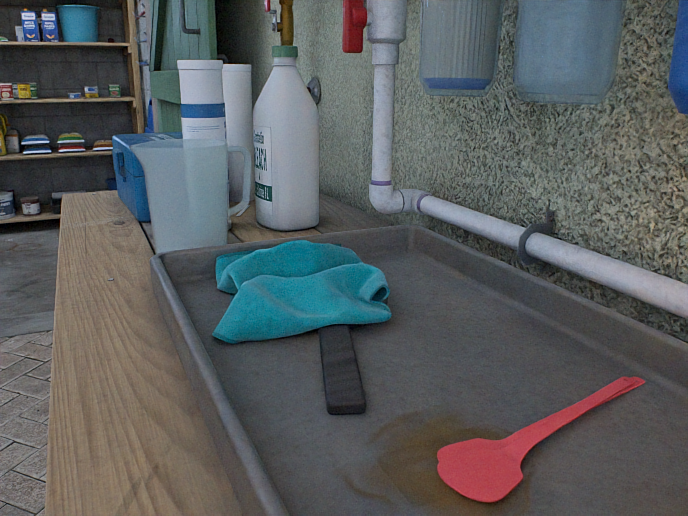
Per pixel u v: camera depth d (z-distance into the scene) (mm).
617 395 413
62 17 3652
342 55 1025
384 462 343
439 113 777
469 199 737
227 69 992
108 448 359
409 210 802
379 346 492
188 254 632
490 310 571
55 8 3683
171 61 1827
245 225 900
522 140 635
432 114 793
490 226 649
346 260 604
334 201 1080
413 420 386
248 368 452
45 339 2276
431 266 701
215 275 652
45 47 3850
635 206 511
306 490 319
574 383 434
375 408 400
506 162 664
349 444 360
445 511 303
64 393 420
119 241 807
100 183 4318
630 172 511
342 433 371
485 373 449
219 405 338
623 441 364
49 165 4130
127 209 999
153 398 416
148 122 3496
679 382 422
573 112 562
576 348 491
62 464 343
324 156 1154
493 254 705
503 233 629
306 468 337
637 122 498
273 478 328
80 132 4155
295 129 819
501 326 534
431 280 653
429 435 368
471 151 723
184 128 813
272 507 257
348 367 432
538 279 554
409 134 851
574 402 409
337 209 1016
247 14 1516
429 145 808
